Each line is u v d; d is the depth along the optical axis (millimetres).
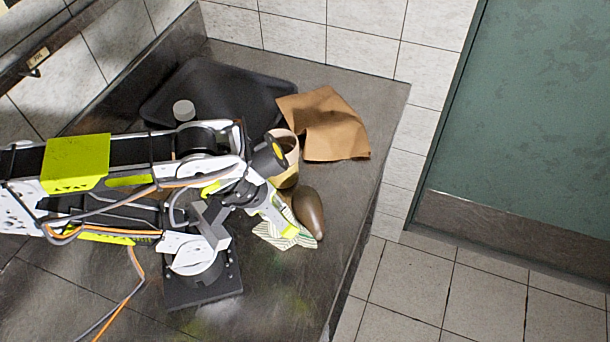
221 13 1173
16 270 793
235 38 1226
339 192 889
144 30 1004
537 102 1127
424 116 1180
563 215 1421
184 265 695
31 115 780
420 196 1647
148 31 1018
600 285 1640
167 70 1108
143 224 597
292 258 797
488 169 1391
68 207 543
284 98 1028
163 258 786
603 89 1026
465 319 1574
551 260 1638
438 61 1026
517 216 1515
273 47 1197
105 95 924
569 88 1059
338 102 1045
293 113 1012
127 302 750
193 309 740
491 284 1656
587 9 901
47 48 757
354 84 1103
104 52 906
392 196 1535
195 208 641
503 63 1078
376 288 1659
